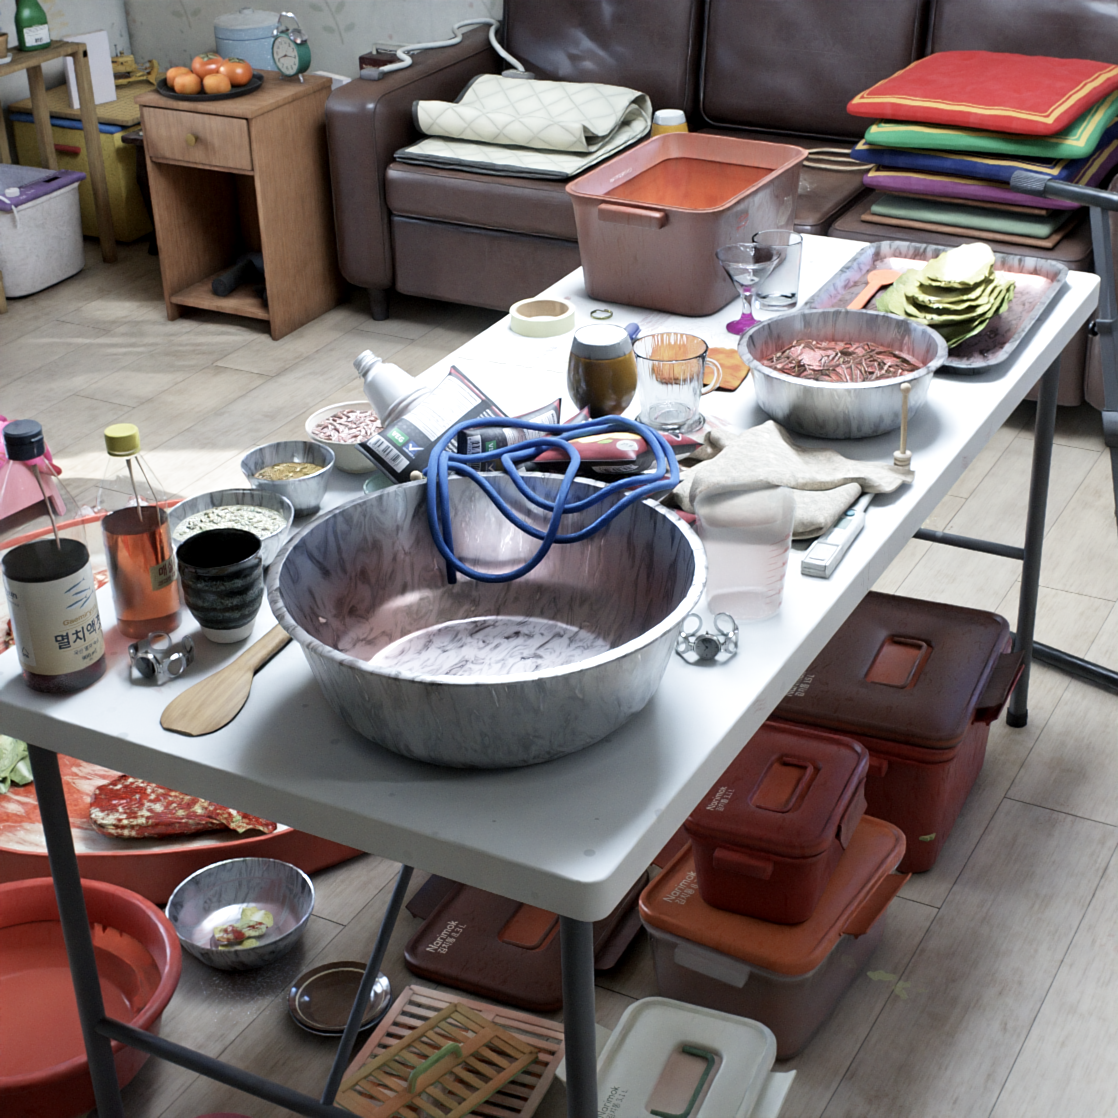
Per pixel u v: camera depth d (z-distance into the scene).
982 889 2.697
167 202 4.641
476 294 4.480
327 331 4.658
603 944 2.587
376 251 4.545
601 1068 2.215
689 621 1.911
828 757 2.446
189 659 1.853
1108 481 3.808
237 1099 2.382
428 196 4.377
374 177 4.461
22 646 1.811
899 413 2.250
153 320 4.761
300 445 2.182
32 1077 2.231
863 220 3.926
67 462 4.044
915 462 2.214
